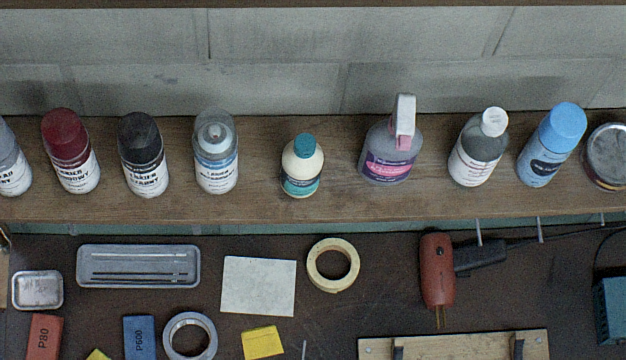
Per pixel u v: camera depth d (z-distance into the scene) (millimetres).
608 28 1416
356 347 2083
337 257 2179
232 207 1570
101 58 1469
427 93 1589
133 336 2063
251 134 1628
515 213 1571
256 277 2150
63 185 1568
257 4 1339
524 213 1573
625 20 1397
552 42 1449
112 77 1524
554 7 1361
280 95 1587
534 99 1620
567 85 1578
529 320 2110
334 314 2118
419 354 2059
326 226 2171
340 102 1616
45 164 1598
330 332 2099
